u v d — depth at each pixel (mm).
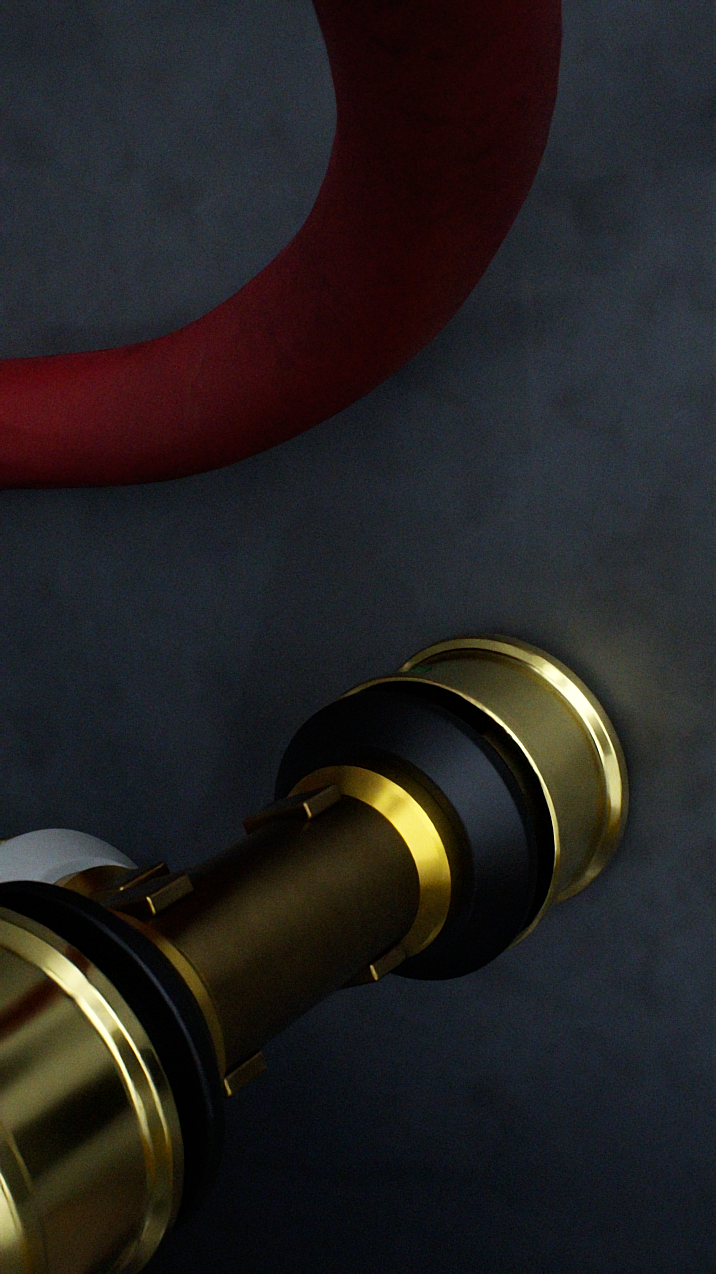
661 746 155
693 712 152
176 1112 105
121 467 162
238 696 180
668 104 140
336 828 136
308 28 156
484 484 158
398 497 163
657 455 148
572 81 144
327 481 167
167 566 180
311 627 172
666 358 145
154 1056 104
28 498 188
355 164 105
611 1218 171
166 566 180
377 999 180
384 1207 187
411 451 161
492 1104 176
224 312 145
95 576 186
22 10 172
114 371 159
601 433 150
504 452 156
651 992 162
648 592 152
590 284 147
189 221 168
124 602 185
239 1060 122
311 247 124
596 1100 169
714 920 157
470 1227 181
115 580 185
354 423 164
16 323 183
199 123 164
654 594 152
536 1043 171
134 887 127
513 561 158
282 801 141
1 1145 94
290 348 135
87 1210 100
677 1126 164
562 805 148
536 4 85
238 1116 195
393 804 140
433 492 161
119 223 172
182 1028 107
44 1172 97
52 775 197
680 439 147
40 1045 101
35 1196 97
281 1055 190
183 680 183
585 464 152
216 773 184
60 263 178
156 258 171
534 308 151
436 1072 178
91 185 173
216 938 121
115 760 192
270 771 180
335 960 130
